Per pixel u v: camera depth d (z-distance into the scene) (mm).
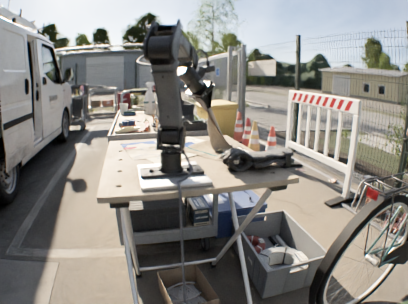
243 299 1261
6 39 1799
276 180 794
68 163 3417
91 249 1627
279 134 5650
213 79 7428
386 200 895
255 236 1782
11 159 2009
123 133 1443
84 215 2079
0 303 921
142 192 694
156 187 709
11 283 1109
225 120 4991
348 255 1560
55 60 3846
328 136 2607
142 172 781
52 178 2837
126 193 683
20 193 2341
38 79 3020
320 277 881
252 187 772
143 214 1508
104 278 1361
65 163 3411
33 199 2250
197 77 950
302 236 1559
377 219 1989
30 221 1848
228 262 1593
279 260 1533
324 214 2172
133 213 1489
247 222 1035
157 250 1697
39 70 2996
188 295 1256
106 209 2222
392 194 884
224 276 1458
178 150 775
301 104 3043
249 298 1094
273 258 1516
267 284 1227
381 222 1929
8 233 1607
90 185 2721
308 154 2957
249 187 769
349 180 2304
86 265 1452
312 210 2260
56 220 1936
